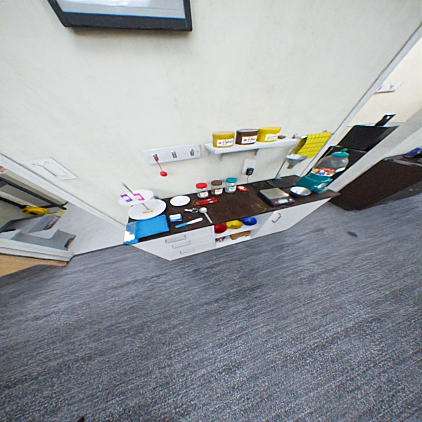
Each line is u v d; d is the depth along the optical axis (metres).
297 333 0.799
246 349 0.759
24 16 0.262
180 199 0.835
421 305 0.872
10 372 0.739
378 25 0.416
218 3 0.308
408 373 0.662
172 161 0.643
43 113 0.385
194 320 0.876
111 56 0.331
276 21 0.354
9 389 0.692
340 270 1.080
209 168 0.748
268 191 0.805
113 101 0.403
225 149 0.511
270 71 0.443
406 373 0.663
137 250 1.351
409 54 1.372
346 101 0.616
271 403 0.617
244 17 0.334
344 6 0.363
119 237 1.509
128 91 0.393
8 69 0.308
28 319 0.932
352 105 0.643
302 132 0.704
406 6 0.396
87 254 1.346
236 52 0.384
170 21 0.300
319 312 0.873
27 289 1.099
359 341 0.759
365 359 0.705
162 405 0.629
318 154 0.894
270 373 0.686
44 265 1.116
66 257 1.282
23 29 0.273
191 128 0.533
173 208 0.769
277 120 0.605
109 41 0.312
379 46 0.465
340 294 0.947
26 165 0.485
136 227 0.610
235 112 0.526
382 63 0.516
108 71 0.351
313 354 0.729
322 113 0.637
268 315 0.875
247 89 0.470
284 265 1.140
